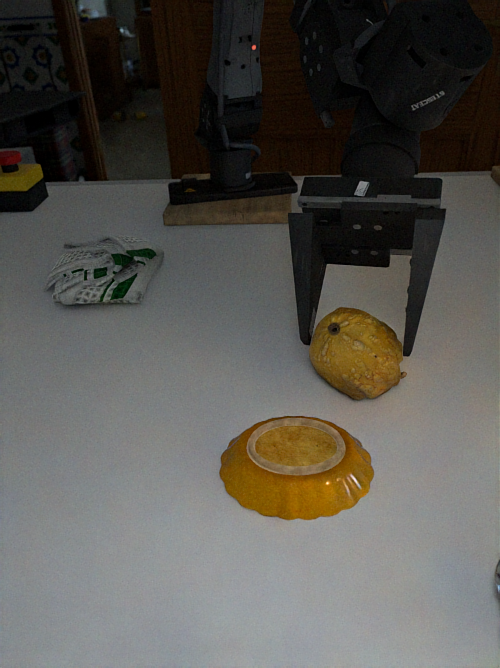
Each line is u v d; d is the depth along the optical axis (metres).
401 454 0.382
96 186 0.921
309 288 0.409
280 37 1.327
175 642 0.281
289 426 0.382
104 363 0.490
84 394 0.454
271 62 1.362
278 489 0.342
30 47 3.140
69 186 0.928
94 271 0.587
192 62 1.403
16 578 0.316
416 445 0.388
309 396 0.438
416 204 0.368
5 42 3.137
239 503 0.351
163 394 0.449
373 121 0.422
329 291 0.581
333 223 0.409
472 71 0.356
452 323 0.518
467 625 0.281
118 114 5.308
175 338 0.519
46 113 2.445
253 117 0.715
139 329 0.535
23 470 0.386
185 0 1.329
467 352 0.478
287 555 0.320
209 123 0.720
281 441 0.370
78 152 3.455
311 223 0.394
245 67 0.671
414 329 0.390
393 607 0.291
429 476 0.364
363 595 0.297
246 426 0.413
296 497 0.340
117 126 5.164
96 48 5.095
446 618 0.285
